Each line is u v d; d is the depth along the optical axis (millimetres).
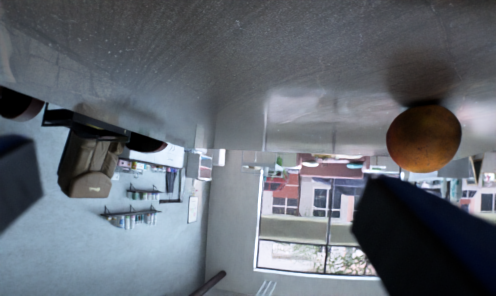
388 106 444
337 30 239
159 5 212
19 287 1710
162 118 678
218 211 6632
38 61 309
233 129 763
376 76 331
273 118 607
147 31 257
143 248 3955
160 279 4400
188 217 5542
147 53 310
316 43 270
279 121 630
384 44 250
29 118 1128
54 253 2236
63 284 2291
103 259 3021
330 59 302
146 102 534
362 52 275
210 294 5892
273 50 295
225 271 6368
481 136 555
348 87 383
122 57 319
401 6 185
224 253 6443
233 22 242
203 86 428
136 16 227
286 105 502
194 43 286
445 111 355
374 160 6021
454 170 2223
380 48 259
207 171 6013
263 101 489
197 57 322
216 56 318
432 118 357
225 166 6763
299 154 5664
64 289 2291
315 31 247
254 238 6347
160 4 211
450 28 195
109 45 284
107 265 3086
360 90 388
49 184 2247
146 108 583
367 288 5591
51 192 2270
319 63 316
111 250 3198
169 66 351
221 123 696
